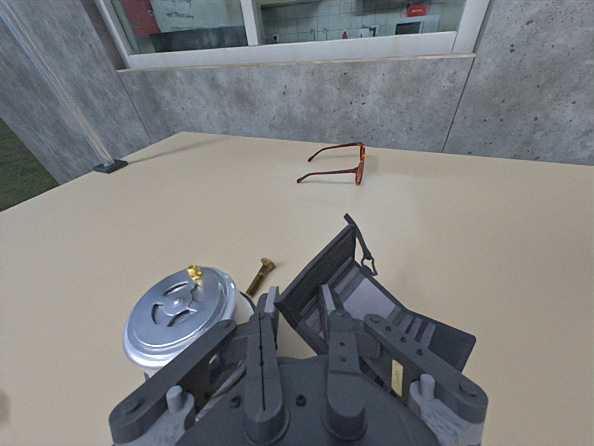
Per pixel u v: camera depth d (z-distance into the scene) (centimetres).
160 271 32.9
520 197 40.5
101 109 103.6
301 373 9.2
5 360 24.7
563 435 17.5
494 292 26.9
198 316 14.2
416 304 26.4
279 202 44.4
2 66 108.9
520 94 52.1
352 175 50.6
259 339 10.3
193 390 9.5
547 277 28.0
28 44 44.6
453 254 31.7
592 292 26.1
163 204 46.7
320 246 34.6
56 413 20.7
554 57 46.8
